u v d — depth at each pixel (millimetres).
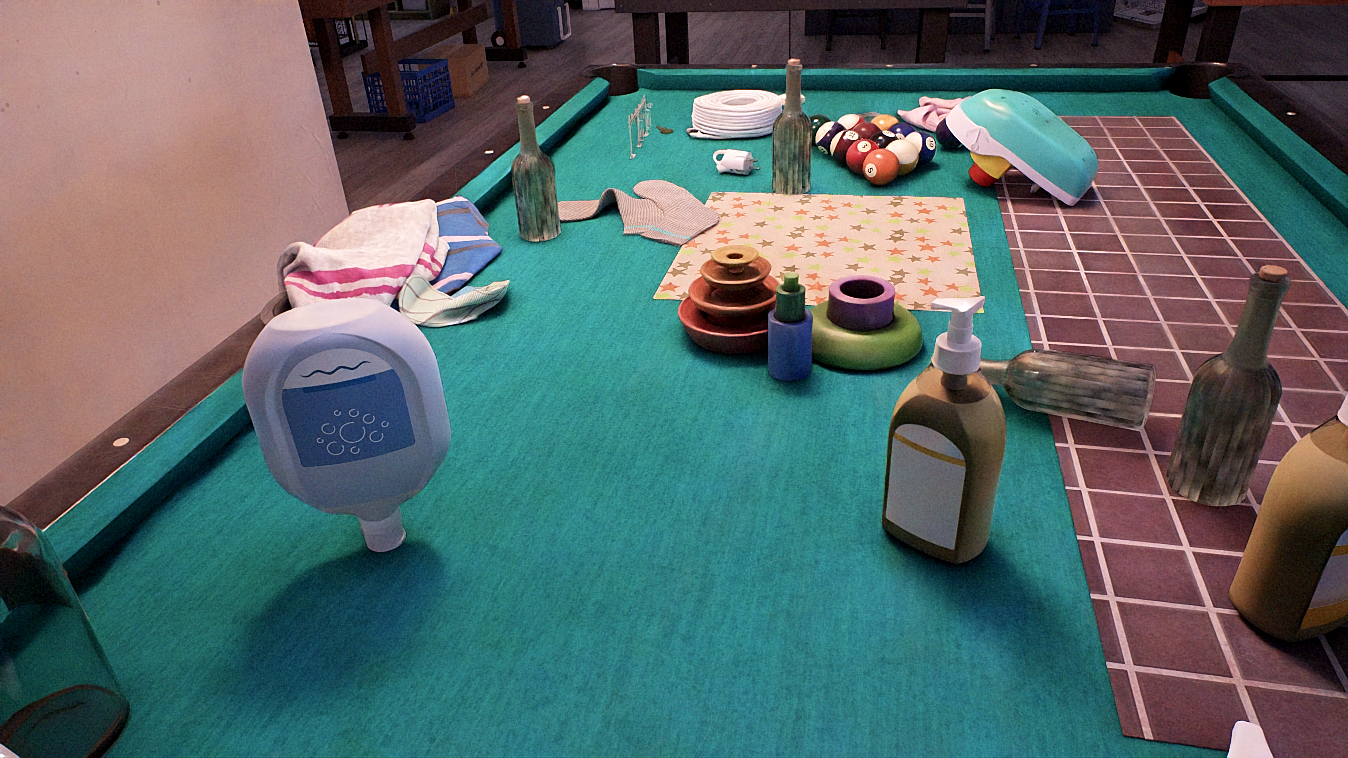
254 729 596
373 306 652
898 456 679
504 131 1666
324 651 652
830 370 951
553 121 1703
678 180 1499
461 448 863
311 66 2709
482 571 715
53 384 1930
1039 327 1006
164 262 2206
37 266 1873
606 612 670
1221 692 581
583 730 582
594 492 794
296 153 2670
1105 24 5834
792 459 821
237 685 629
